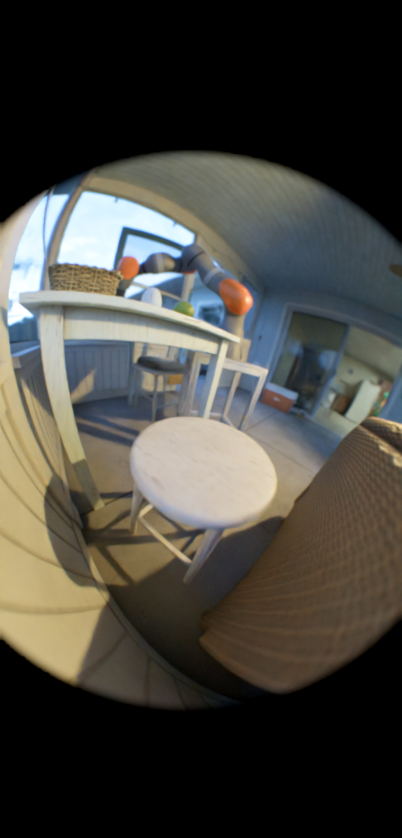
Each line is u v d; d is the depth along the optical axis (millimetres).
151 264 557
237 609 149
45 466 317
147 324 339
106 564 369
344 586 51
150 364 1075
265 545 521
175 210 638
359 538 79
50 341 202
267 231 781
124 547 439
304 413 2302
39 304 145
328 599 53
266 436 1432
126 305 245
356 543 78
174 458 265
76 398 1271
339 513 152
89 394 1352
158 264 560
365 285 746
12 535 91
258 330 2682
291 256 1067
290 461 1118
